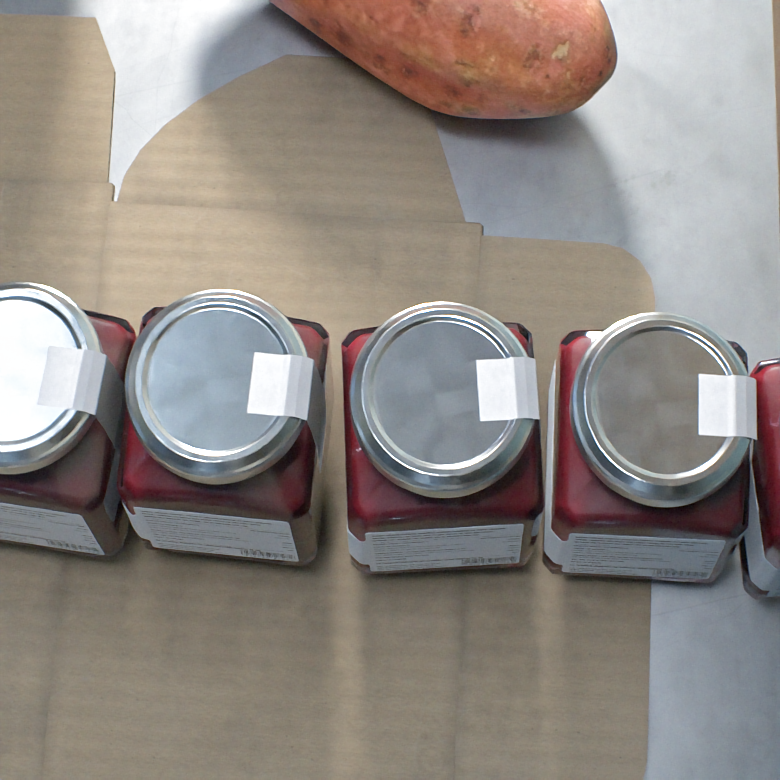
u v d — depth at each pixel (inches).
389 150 29.46
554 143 29.64
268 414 23.71
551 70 27.46
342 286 28.62
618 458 23.47
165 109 29.85
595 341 24.15
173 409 23.74
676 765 26.14
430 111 29.71
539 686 26.43
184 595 26.90
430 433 23.63
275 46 30.27
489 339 24.09
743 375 23.93
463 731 26.21
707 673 26.61
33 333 24.11
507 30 27.24
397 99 29.78
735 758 26.17
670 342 24.08
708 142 29.67
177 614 26.80
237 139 29.52
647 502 23.54
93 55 30.08
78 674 26.47
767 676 26.59
